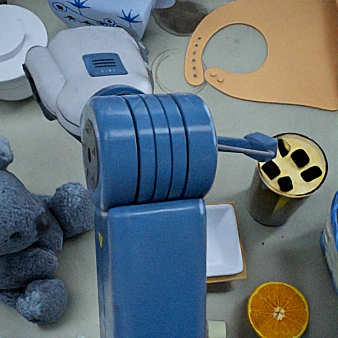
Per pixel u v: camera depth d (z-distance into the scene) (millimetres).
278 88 764
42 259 630
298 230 692
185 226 365
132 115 347
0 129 749
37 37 693
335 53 784
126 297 365
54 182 720
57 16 752
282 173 591
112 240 358
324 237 635
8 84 688
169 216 362
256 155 446
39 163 730
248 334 647
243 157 730
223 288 667
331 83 766
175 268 370
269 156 445
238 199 708
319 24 802
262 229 693
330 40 792
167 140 345
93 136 350
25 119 754
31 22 701
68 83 464
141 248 359
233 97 763
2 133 747
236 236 639
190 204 368
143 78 473
